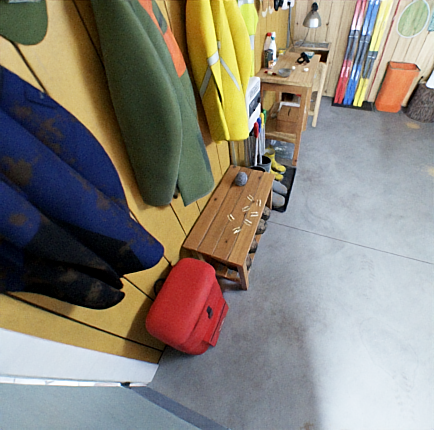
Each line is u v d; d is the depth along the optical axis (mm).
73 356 550
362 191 1856
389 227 1589
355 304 1214
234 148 1422
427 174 2007
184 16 749
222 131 897
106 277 496
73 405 457
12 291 396
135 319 800
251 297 1246
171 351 1055
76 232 411
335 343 1081
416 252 1441
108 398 596
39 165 324
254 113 1430
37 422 336
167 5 663
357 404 913
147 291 844
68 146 403
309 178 1977
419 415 880
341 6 2516
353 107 3001
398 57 2674
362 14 2431
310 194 1834
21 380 946
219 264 1288
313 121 2594
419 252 1441
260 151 1613
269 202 1531
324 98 3232
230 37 802
